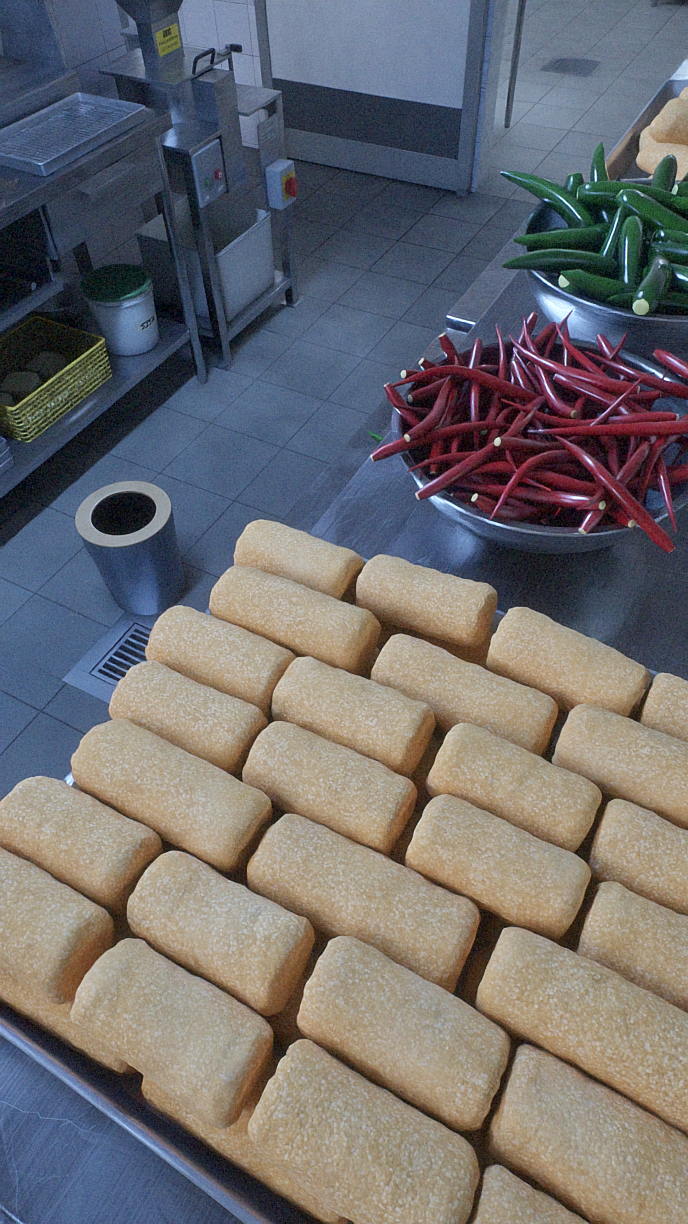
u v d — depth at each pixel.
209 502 2.515
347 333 3.115
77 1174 0.340
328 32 3.641
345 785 0.371
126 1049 0.311
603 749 0.379
